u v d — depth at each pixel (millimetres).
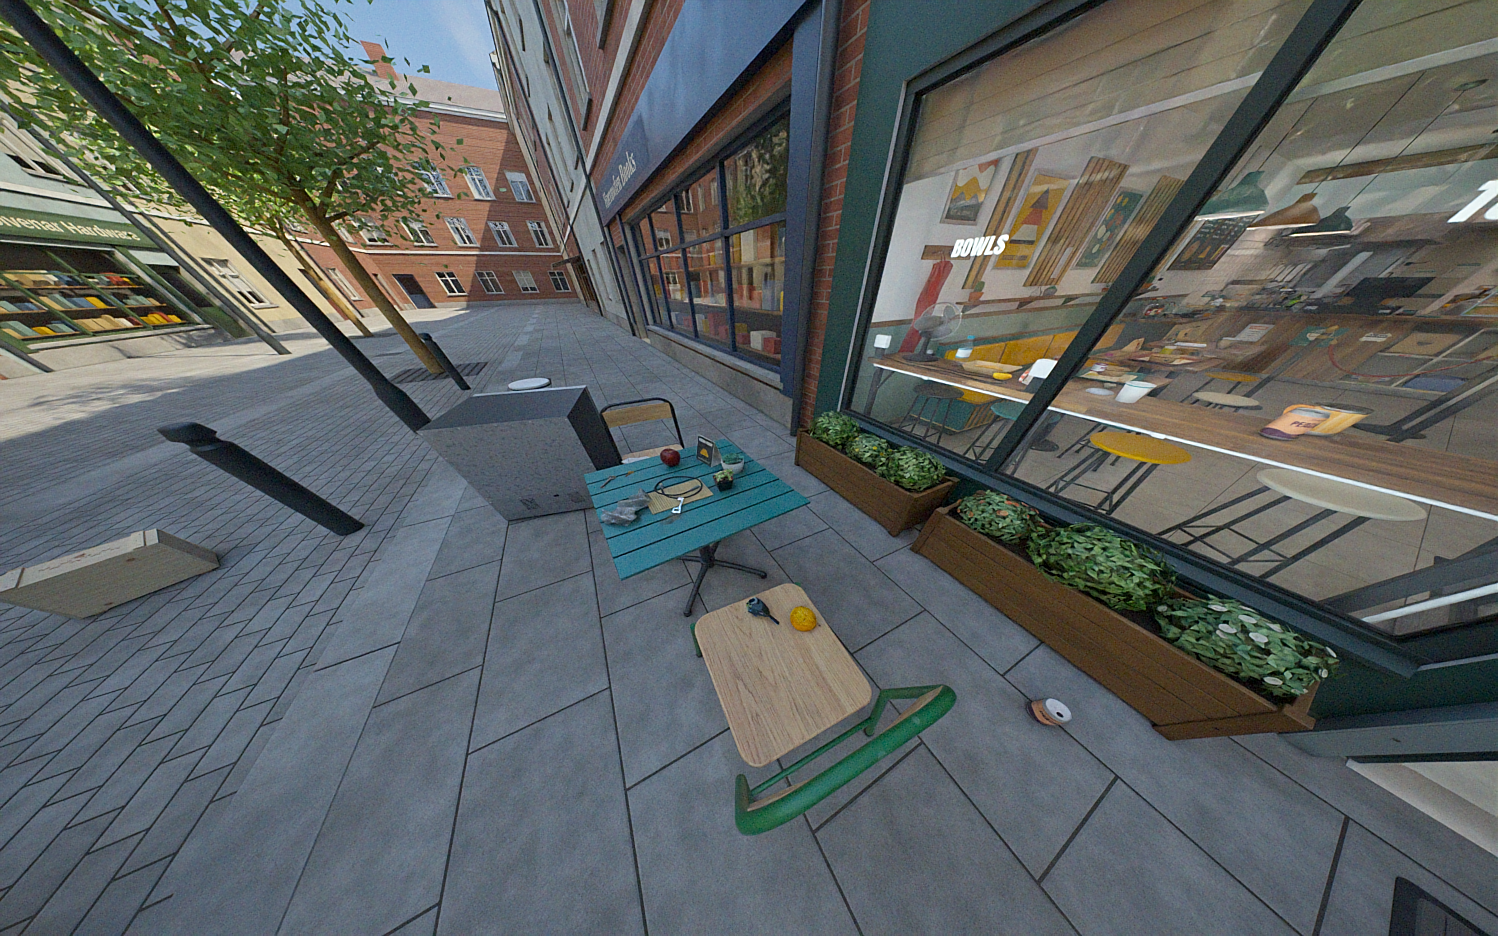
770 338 3099
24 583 1209
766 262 2698
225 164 2998
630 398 3719
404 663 1140
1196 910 669
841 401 2165
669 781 857
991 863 728
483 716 995
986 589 1270
